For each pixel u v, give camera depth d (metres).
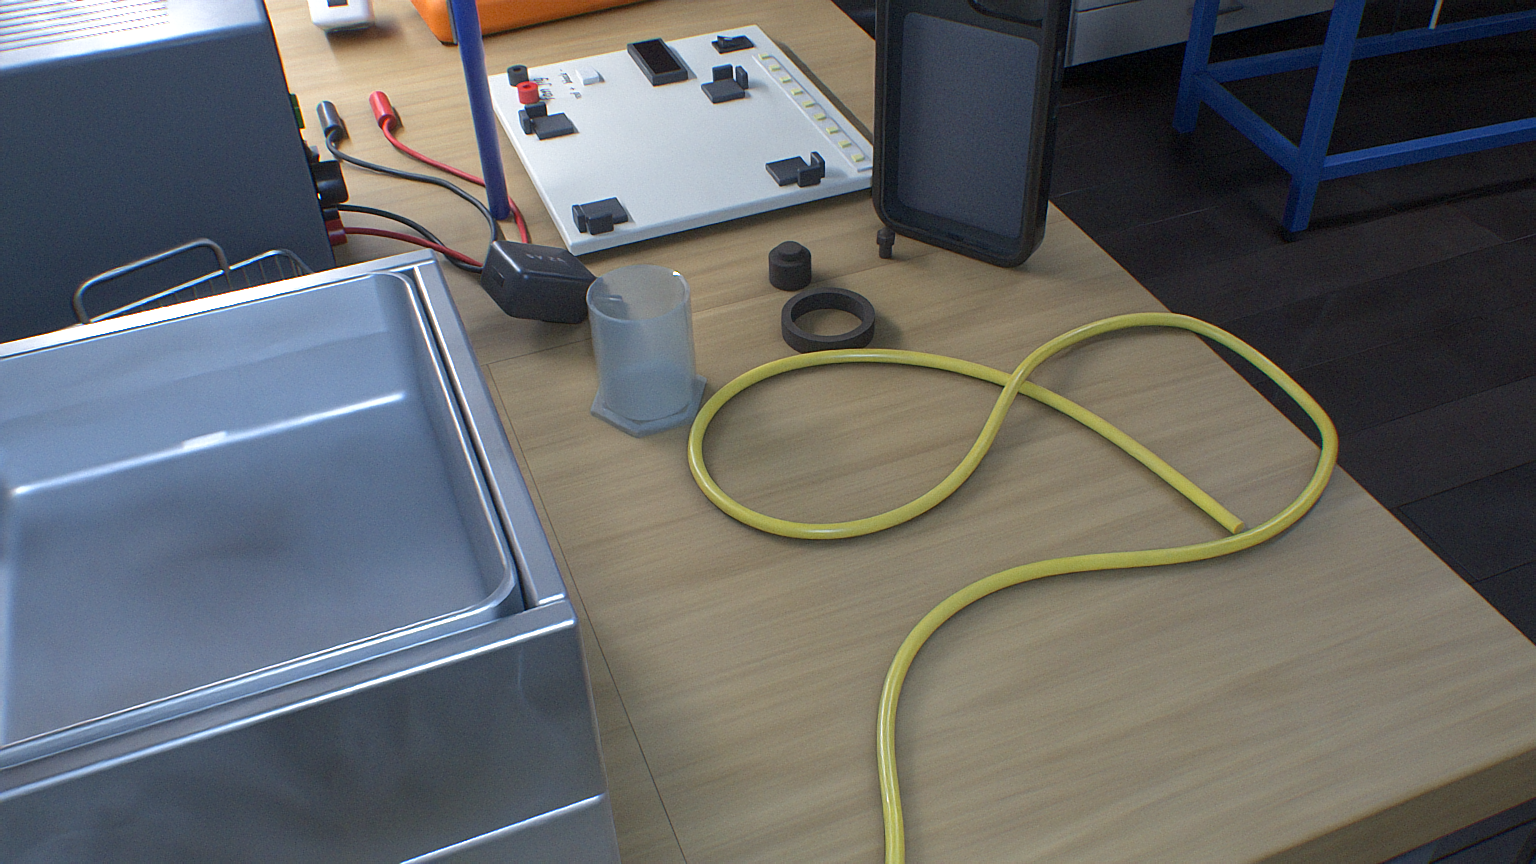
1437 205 2.306
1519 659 0.470
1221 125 2.538
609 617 0.497
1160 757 0.444
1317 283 2.142
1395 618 0.486
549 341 0.627
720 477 0.553
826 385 0.596
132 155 0.566
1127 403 0.581
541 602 0.325
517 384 0.603
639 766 0.447
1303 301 2.107
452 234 0.699
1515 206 2.296
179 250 0.578
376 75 0.842
